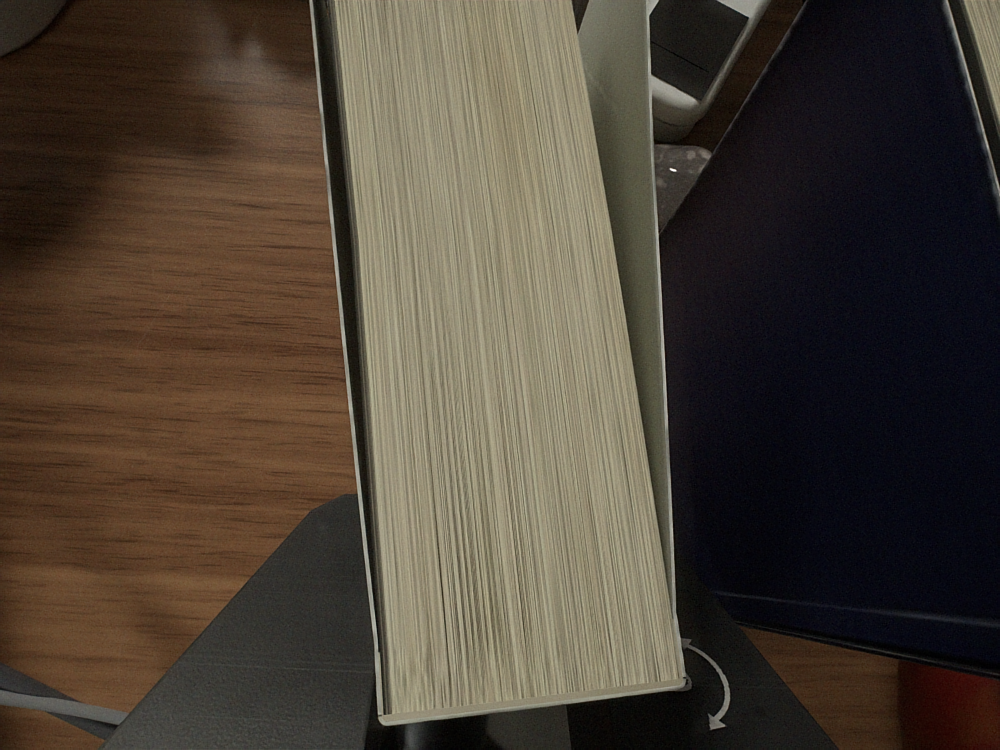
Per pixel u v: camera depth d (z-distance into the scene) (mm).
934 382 91
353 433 66
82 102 271
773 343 137
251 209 265
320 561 103
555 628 63
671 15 270
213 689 83
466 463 66
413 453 66
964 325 86
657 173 260
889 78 99
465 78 77
